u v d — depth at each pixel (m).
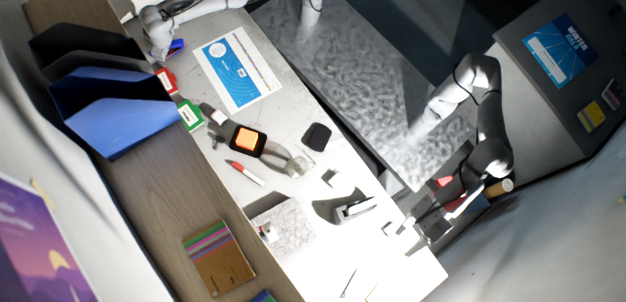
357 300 1.385
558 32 1.886
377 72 1.876
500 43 1.823
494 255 1.599
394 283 1.416
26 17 1.007
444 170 2.516
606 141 1.761
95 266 0.507
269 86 1.576
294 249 1.371
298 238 1.383
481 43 2.843
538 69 1.795
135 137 0.902
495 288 1.286
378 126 1.798
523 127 2.009
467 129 1.849
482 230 2.101
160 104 0.855
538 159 2.033
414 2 2.873
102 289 0.479
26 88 0.659
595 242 1.023
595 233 1.070
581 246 1.072
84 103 0.802
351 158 1.532
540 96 1.796
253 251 0.910
